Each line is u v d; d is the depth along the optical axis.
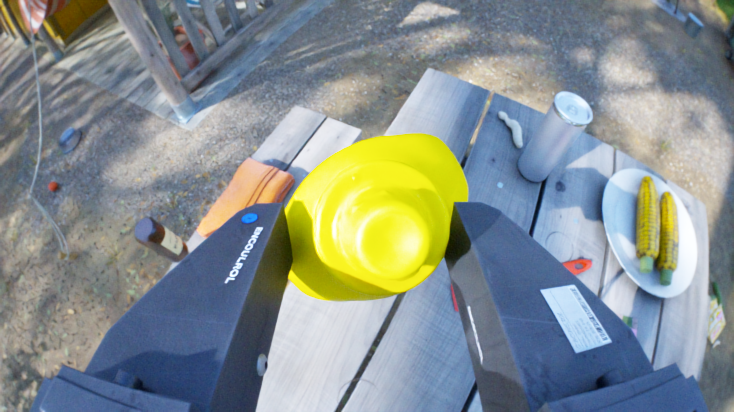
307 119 0.961
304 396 0.351
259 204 0.103
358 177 0.087
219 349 0.056
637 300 0.379
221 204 0.766
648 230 0.389
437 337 0.382
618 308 0.378
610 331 0.056
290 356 0.376
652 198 0.410
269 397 0.350
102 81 1.907
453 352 0.372
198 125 1.567
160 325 0.060
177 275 0.074
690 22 2.160
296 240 0.111
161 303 0.065
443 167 0.116
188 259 0.079
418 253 0.069
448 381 0.355
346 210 0.085
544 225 0.449
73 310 1.082
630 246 0.418
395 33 1.889
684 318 0.351
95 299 1.119
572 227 0.445
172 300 0.066
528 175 0.476
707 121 1.558
